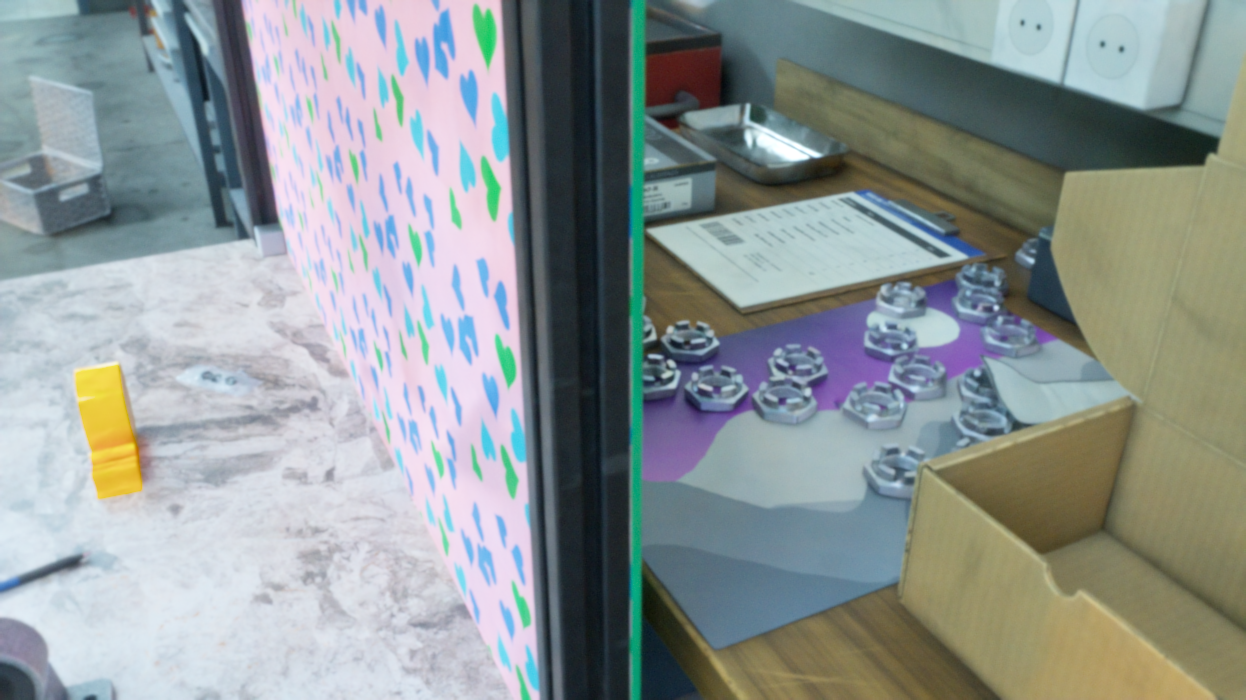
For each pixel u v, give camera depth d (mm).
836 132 1467
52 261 3327
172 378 1301
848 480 791
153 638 920
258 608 951
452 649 907
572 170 434
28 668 791
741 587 691
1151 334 665
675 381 898
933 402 885
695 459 816
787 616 667
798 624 662
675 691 1170
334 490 1103
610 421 500
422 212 793
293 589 973
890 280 1084
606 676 577
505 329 662
